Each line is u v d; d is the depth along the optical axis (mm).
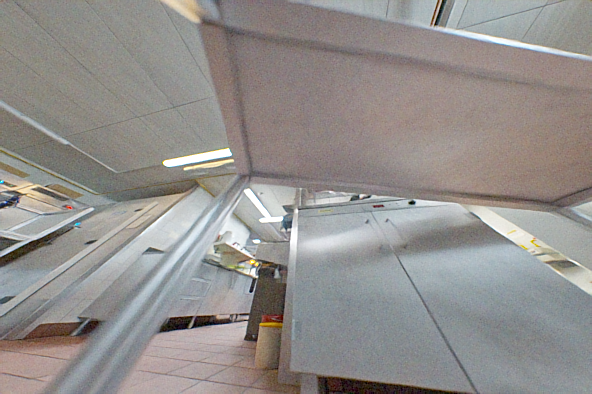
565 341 298
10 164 2351
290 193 3055
